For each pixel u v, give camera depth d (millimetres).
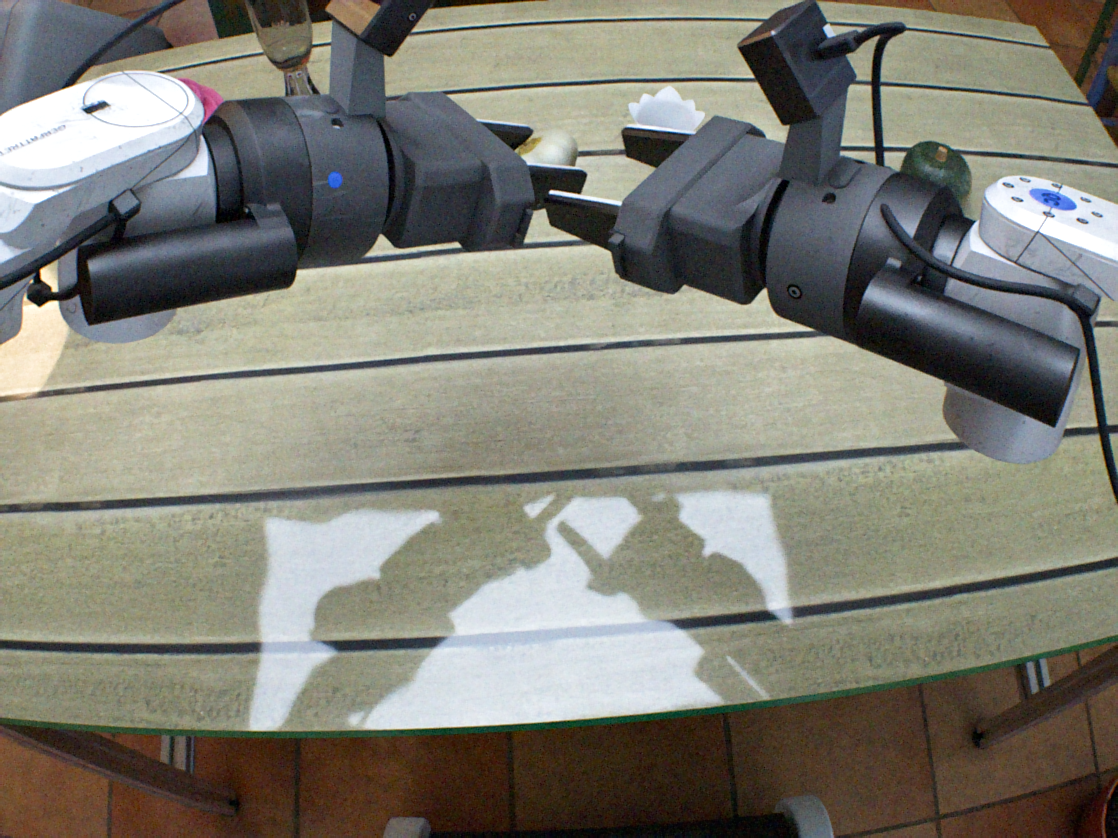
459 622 601
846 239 371
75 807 1224
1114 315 713
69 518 649
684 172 438
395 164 431
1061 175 806
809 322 412
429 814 1229
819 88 343
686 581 610
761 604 599
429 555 626
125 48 1091
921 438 657
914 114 847
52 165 295
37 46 945
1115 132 1943
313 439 676
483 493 649
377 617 605
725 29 919
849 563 610
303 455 670
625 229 433
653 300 730
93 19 1011
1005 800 1179
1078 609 578
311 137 392
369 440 674
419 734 585
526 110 853
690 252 431
